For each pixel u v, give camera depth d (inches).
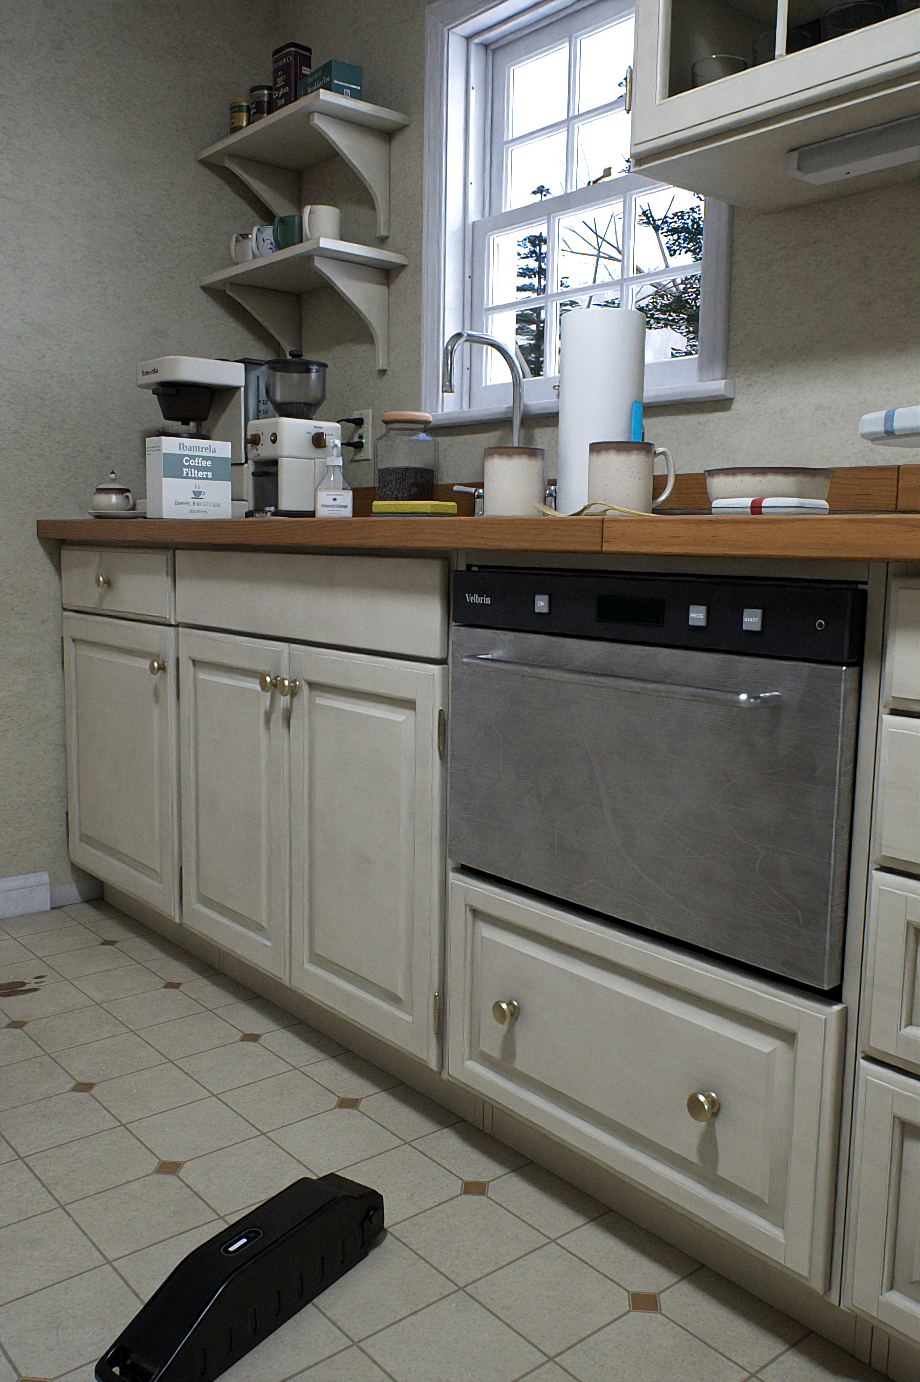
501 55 95.78
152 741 91.43
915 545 39.80
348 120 97.60
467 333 81.08
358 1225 55.75
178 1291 48.63
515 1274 55.16
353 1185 57.10
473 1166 64.60
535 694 56.87
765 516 44.43
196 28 107.53
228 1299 48.51
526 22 92.13
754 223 73.10
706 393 75.37
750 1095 48.84
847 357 68.82
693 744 49.53
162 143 106.67
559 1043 57.69
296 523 70.02
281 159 107.98
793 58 55.17
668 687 47.89
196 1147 66.11
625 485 57.14
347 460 109.15
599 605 53.08
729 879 48.57
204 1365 47.48
